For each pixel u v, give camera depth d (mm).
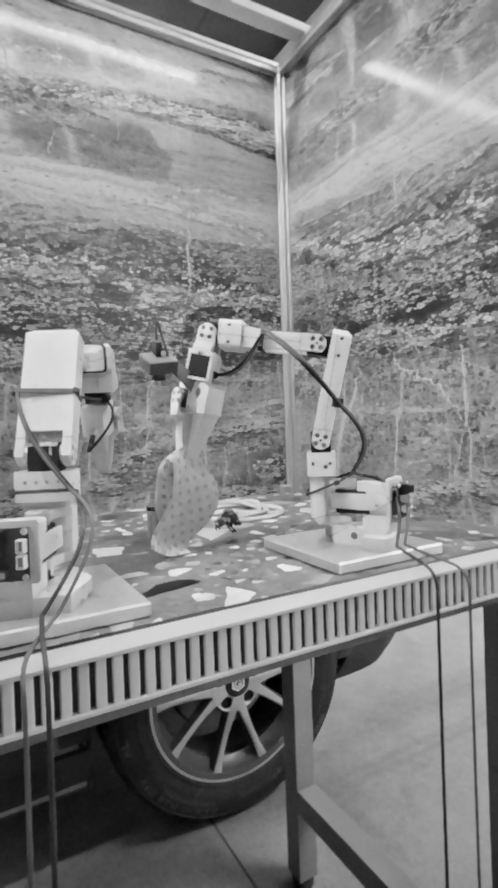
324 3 1823
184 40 1074
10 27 935
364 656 1661
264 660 462
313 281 1133
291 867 1208
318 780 1539
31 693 370
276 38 2339
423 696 1977
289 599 497
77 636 420
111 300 1023
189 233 1101
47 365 531
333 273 1074
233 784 1399
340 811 1110
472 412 803
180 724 1847
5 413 934
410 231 894
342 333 630
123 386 1036
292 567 594
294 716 1169
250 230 1172
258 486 1187
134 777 1266
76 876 1247
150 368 611
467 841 1308
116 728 1246
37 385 523
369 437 1003
